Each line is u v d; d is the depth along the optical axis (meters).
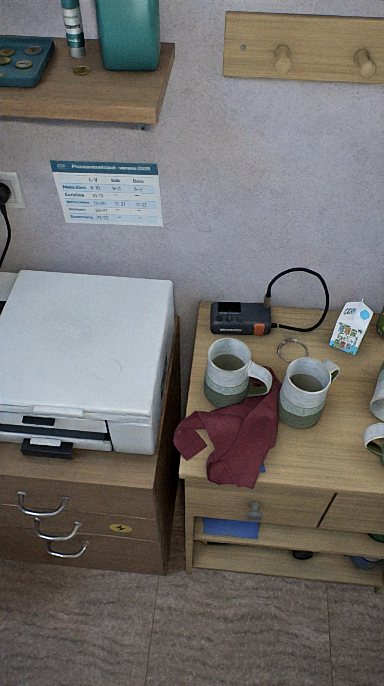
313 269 1.157
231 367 1.088
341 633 1.484
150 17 0.698
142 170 1.002
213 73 0.850
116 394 0.947
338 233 1.075
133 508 1.116
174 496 1.647
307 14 0.768
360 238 1.079
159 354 1.008
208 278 1.210
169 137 0.945
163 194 1.042
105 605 1.526
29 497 1.125
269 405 1.015
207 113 0.903
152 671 1.424
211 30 0.801
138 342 1.023
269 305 1.166
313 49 0.793
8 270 1.253
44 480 1.032
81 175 1.024
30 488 1.084
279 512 1.085
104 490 1.055
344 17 0.762
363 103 0.865
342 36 0.775
